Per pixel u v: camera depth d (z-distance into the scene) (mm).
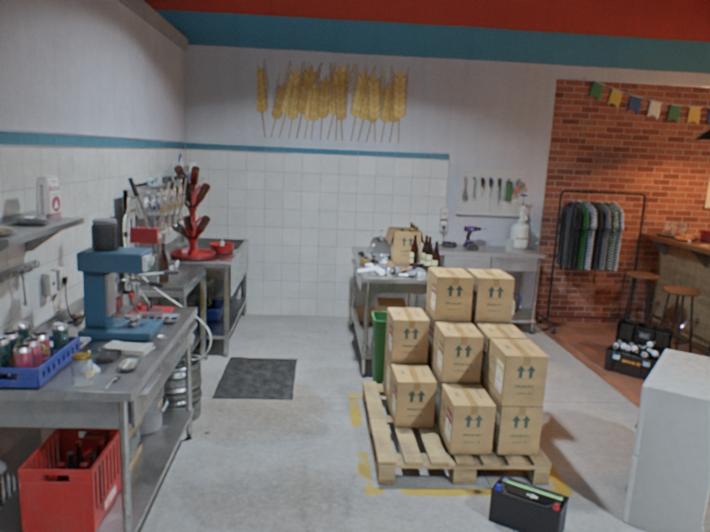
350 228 6609
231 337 5882
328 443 3827
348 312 6795
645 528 3048
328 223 6585
